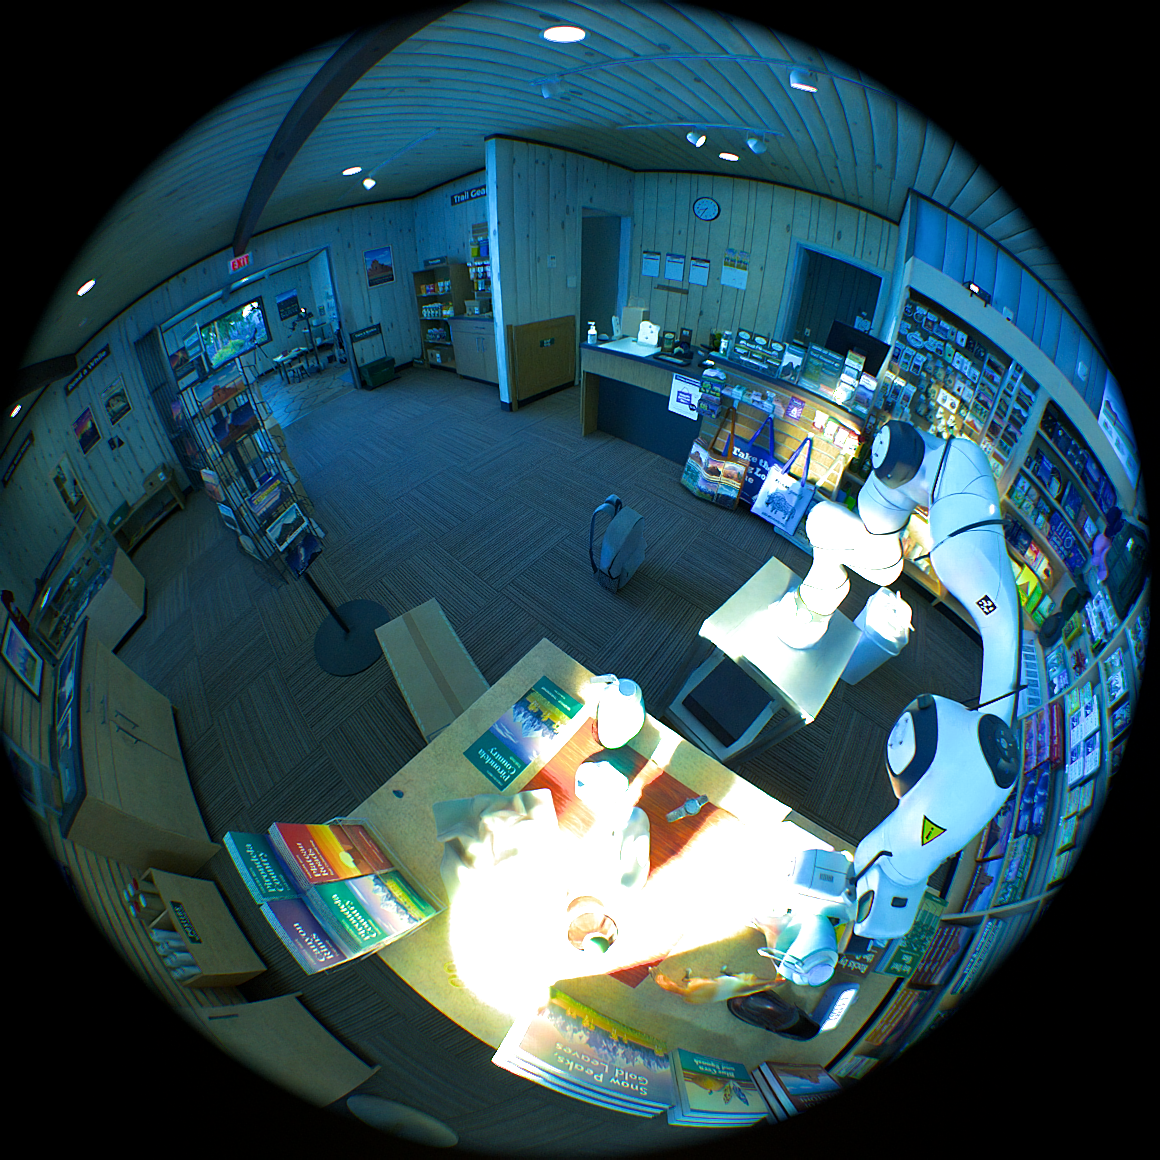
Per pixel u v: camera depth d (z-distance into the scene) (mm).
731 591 1921
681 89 498
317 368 5267
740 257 2438
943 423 1378
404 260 3458
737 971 331
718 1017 258
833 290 3243
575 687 745
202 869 724
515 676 761
